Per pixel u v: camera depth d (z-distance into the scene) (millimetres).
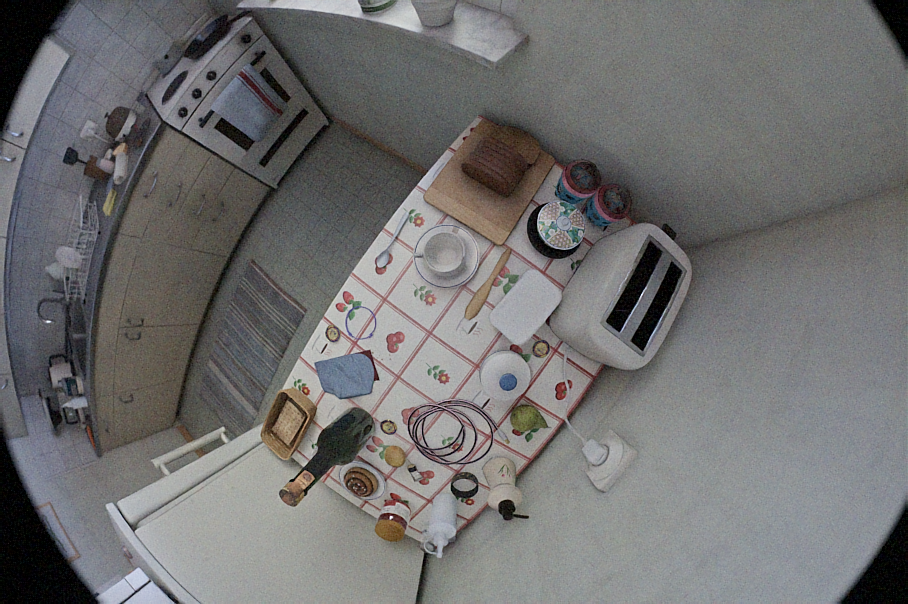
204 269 1076
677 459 255
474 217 569
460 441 551
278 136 1060
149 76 442
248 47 584
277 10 356
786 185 212
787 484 92
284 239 1331
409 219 584
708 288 399
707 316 367
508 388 461
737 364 255
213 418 1246
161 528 126
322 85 956
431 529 427
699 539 138
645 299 388
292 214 1341
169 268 833
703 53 177
